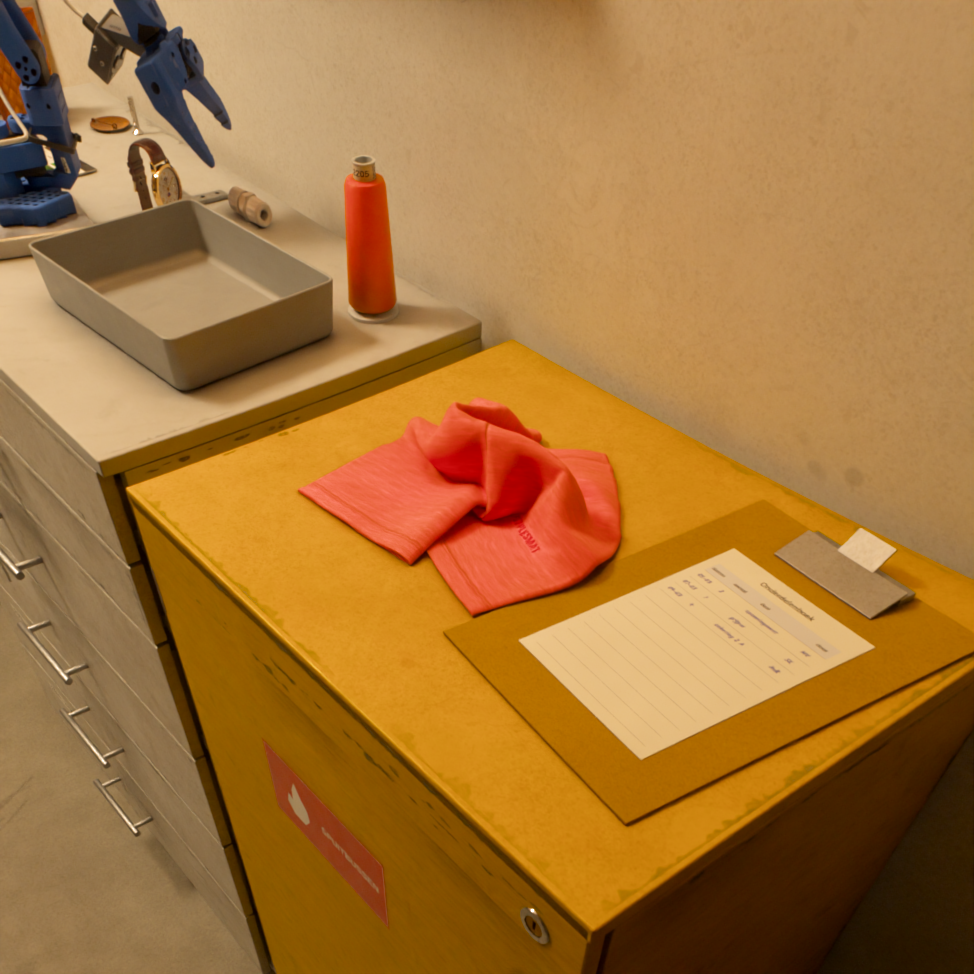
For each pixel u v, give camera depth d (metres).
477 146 0.944
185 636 0.914
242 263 1.060
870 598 0.708
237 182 1.242
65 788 1.963
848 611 0.708
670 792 0.599
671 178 0.797
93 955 1.707
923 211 0.667
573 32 0.811
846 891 0.906
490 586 0.732
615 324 0.906
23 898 1.788
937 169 0.651
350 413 0.905
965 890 0.907
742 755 0.618
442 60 0.932
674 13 0.740
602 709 0.647
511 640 0.695
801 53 0.684
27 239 1.091
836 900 0.905
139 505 0.819
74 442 0.878
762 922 0.778
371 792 0.716
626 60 0.785
